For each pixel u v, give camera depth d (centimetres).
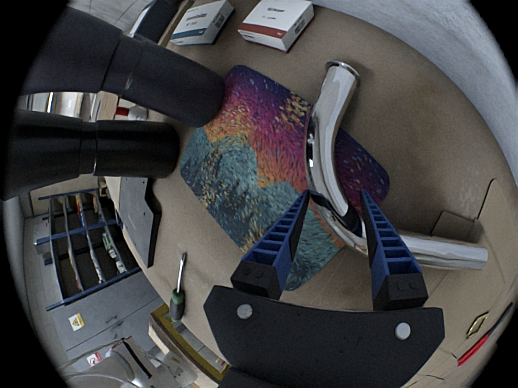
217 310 5.1
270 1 11.9
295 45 14.5
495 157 5.6
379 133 12.9
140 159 16.8
